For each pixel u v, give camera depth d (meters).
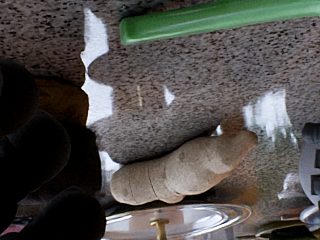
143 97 0.555
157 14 0.408
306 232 1.233
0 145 0.139
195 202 0.881
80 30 0.431
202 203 0.884
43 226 0.145
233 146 0.631
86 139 0.476
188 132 0.659
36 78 0.485
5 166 0.138
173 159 0.679
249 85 0.563
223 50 0.490
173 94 0.558
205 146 0.645
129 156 0.709
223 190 0.921
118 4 0.406
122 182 0.713
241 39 0.476
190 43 0.471
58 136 0.141
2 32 0.419
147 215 0.951
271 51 0.503
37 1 0.390
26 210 0.509
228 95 0.578
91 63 0.480
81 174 0.467
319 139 0.556
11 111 0.124
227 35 0.467
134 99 0.557
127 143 0.666
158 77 0.520
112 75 0.505
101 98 0.545
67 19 0.415
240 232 1.280
